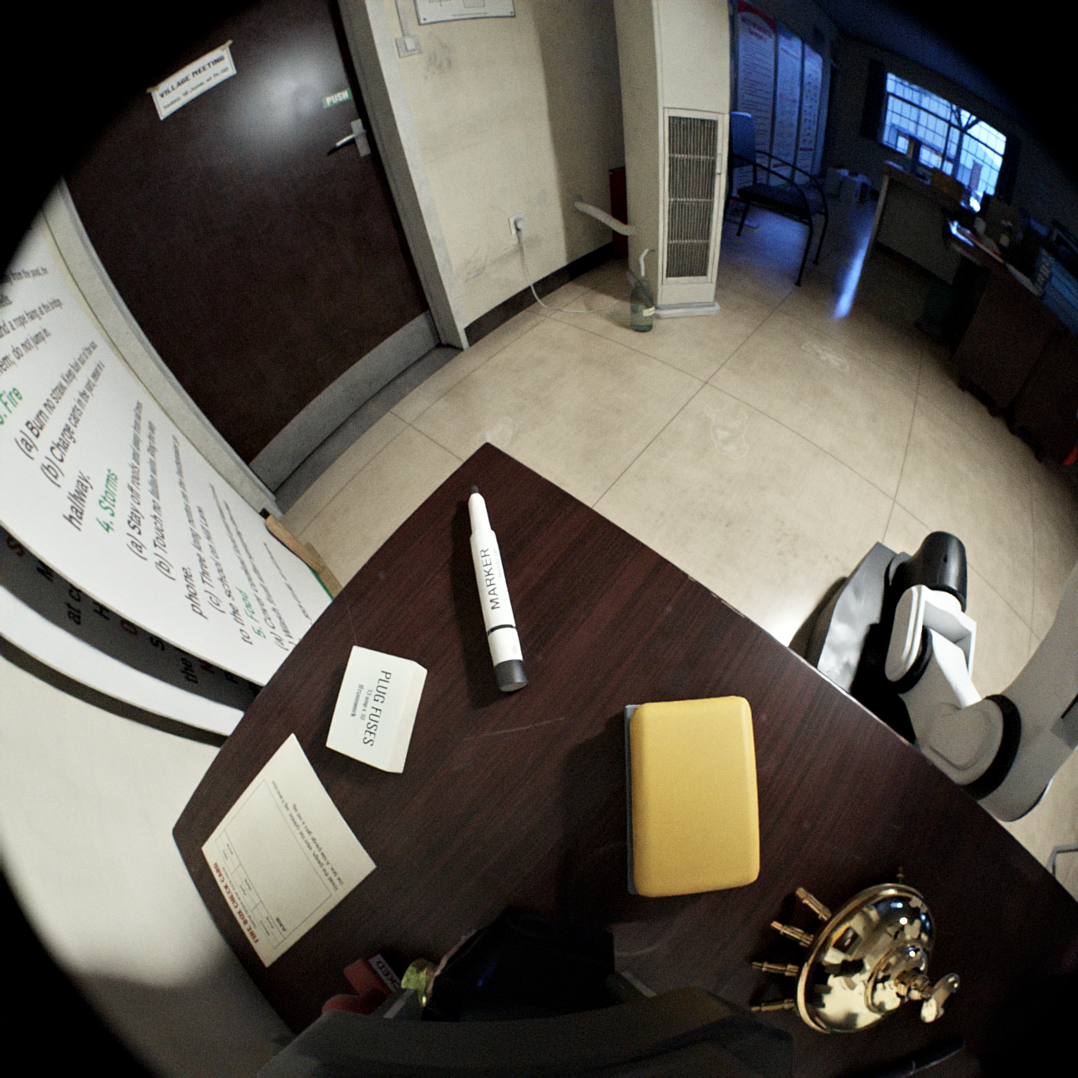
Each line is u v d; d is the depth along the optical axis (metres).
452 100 0.775
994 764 0.272
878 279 1.857
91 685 0.168
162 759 0.246
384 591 0.259
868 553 0.871
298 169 0.700
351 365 1.379
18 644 0.088
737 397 1.345
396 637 0.244
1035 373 0.907
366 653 0.221
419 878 0.180
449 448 1.357
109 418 0.297
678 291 1.509
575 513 0.269
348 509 1.296
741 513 1.135
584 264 1.816
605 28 0.761
